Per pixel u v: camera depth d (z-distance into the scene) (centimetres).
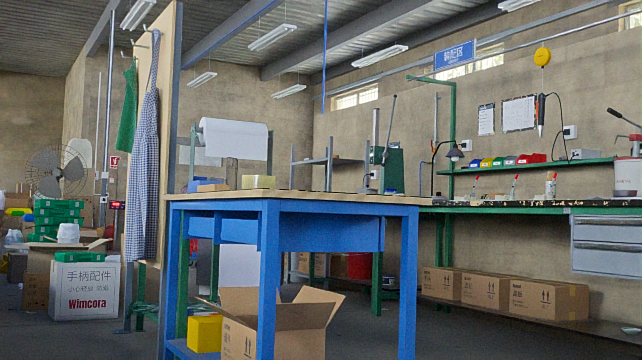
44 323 396.0
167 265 300.9
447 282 444.4
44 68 1409.3
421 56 1035.7
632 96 370.1
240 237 223.4
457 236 502.0
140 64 367.4
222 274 525.7
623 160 327.9
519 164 423.7
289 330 213.5
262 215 187.3
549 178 384.1
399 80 1089.0
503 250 456.1
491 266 466.1
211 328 257.0
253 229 212.7
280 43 1133.6
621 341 305.9
